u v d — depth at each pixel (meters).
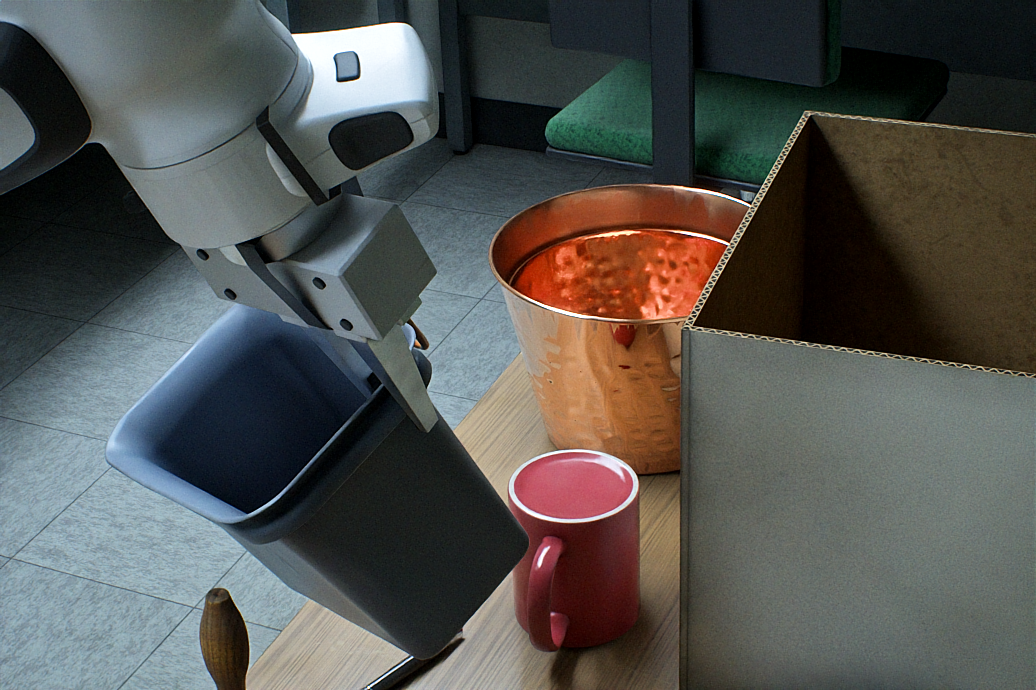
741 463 1.004
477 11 3.509
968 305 1.242
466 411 2.853
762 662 1.070
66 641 2.404
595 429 1.283
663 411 1.261
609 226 1.386
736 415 0.989
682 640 1.083
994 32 3.112
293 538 0.864
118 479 2.730
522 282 1.346
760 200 1.103
